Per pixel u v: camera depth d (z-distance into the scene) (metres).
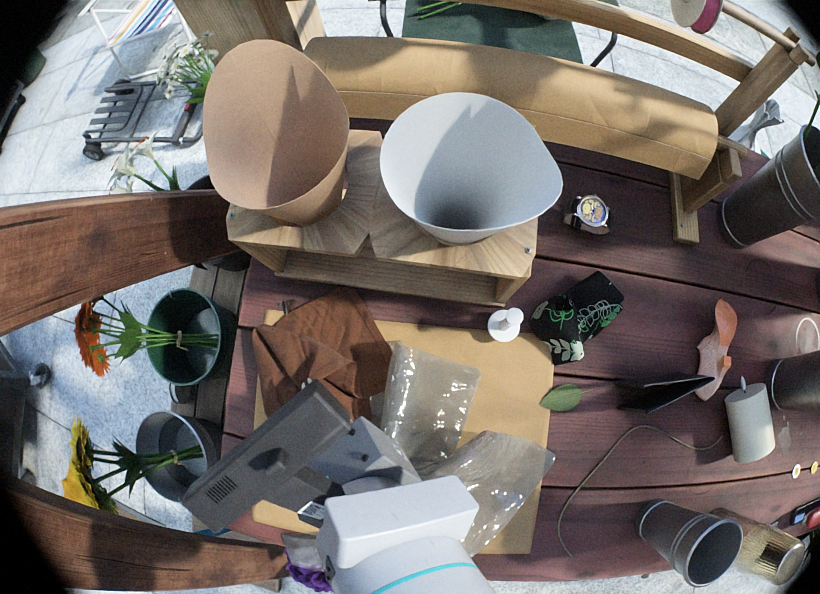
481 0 0.370
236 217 0.389
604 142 0.437
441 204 0.453
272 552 0.838
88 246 0.286
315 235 0.384
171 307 0.919
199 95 0.897
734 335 0.526
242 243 0.393
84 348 0.718
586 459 0.502
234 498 0.212
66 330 1.280
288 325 0.530
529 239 0.380
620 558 0.471
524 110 0.422
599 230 0.550
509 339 0.512
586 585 1.091
